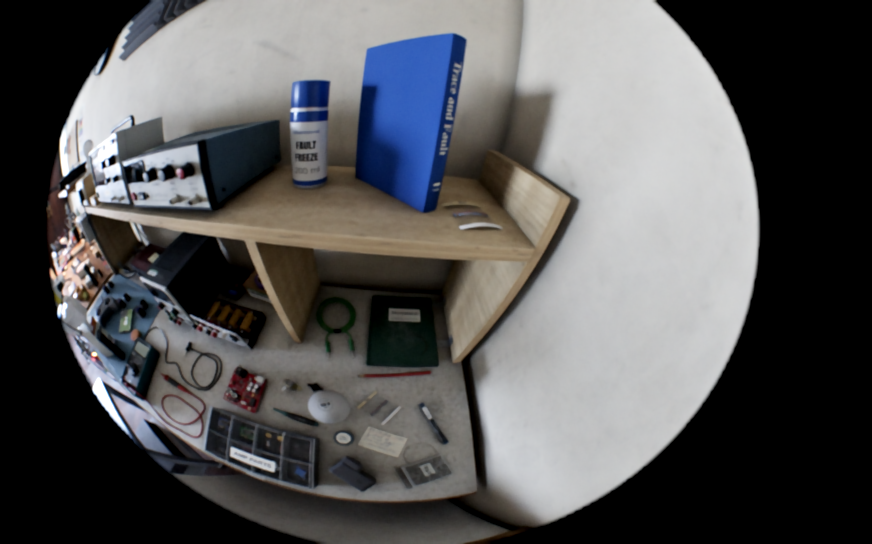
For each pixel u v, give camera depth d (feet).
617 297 0.442
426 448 0.787
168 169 0.514
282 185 0.996
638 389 0.212
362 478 0.491
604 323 0.464
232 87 0.997
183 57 0.688
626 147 0.418
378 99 0.834
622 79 0.333
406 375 1.269
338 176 1.155
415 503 0.540
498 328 1.160
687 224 0.217
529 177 0.807
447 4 0.749
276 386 1.030
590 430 0.272
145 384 0.451
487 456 0.683
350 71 1.049
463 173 1.457
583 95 0.557
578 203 0.680
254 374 1.055
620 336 0.379
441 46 0.531
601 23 0.261
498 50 0.937
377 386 1.186
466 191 1.155
